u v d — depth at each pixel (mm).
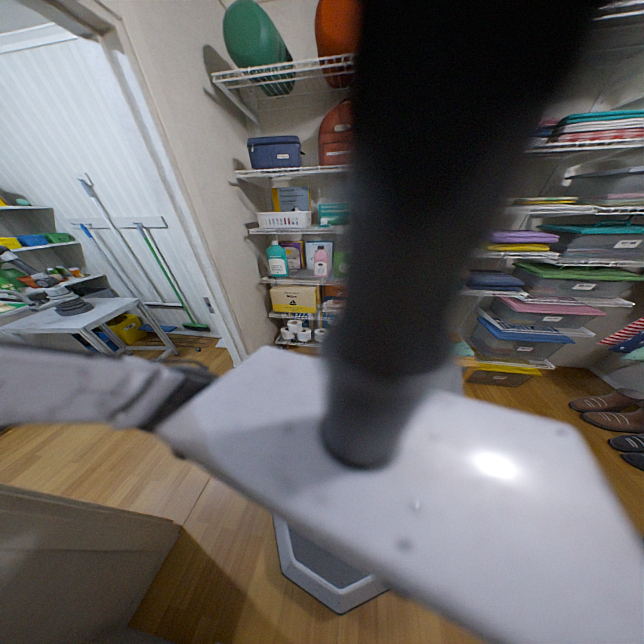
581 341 1656
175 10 672
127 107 622
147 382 237
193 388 279
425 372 78
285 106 1040
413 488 149
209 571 850
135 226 1605
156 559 849
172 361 284
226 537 937
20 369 167
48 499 544
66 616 567
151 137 671
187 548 909
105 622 674
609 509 136
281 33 893
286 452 173
